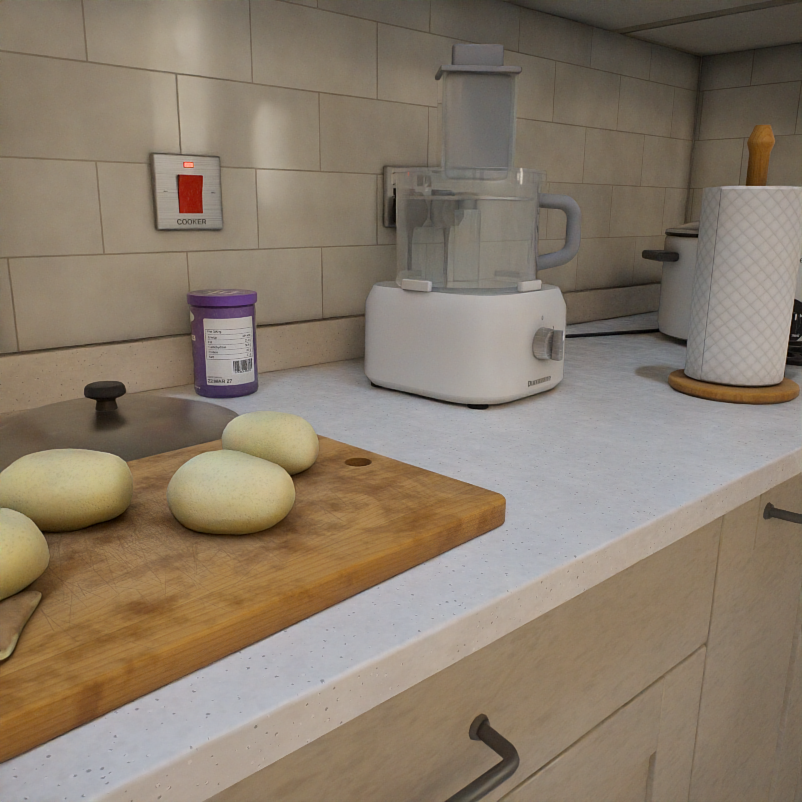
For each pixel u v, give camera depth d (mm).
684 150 1631
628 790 667
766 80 1518
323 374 1004
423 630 400
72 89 797
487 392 825
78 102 803
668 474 639
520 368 839
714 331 887
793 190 831
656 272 1650
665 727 678
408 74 1091
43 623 366
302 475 570
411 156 1124
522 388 848
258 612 383
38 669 330
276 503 455
